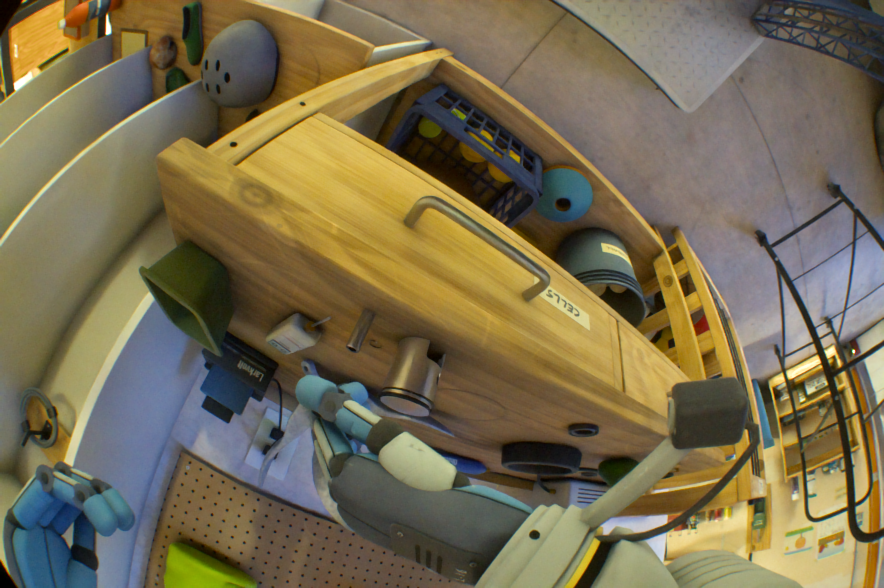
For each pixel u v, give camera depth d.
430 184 0.313
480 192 0.927
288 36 0.376
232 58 0.327
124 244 0.400
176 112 0.371
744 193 0.752
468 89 0.675
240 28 0.307
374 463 0.111
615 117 0.753
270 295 0.229
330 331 0.250
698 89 0.470
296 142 0.234
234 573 0.262
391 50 0.490
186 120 0.419
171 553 0.205
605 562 0.068
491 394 0.278
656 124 0.720
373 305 0.202
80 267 0.265
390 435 0.118
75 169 0.172
